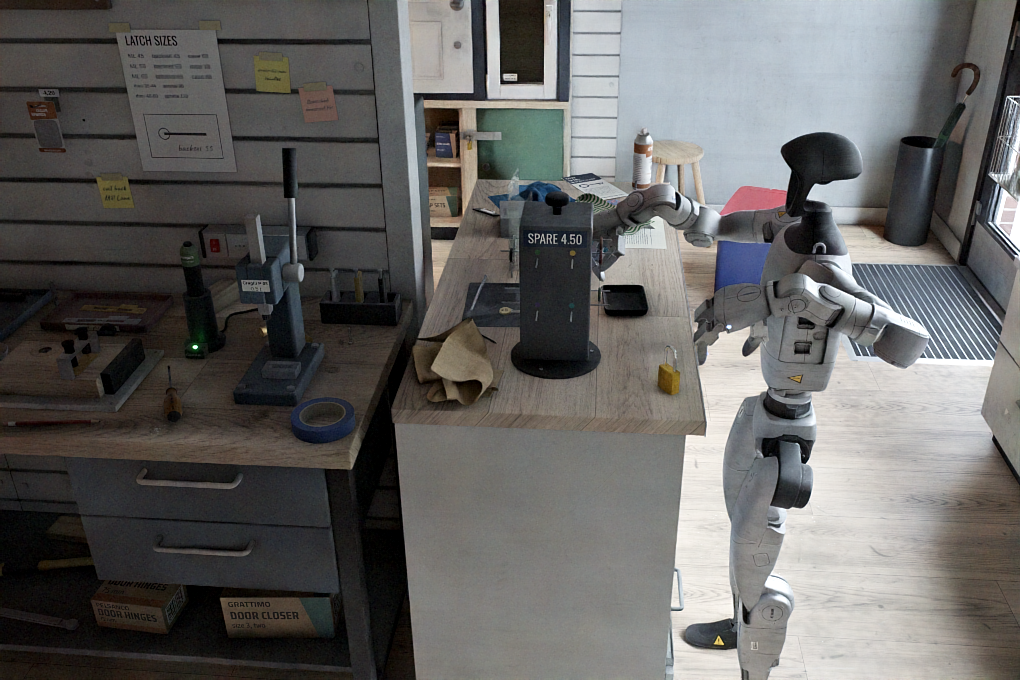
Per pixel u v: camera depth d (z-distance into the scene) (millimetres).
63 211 2157
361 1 1879
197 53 1956
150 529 1822
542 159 4442
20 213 2170
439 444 1690
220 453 1682
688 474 3016
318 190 2075
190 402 1801
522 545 1781
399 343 2045
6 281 2258
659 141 4604
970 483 2955
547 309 1699
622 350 1830
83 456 1715
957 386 3457
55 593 2288
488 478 1715
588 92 4656
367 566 2357
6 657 2387
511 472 1704
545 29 4166
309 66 1949
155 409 1781
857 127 4614
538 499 1727
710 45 4499
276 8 1901
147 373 1892
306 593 2107
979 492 2915
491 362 1797
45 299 2173
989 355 3641
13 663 2370
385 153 2022
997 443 3113
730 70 4544
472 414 1649
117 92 2015
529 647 1902
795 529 2776
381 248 2127
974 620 2452
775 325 1767
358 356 1947
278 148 2039
